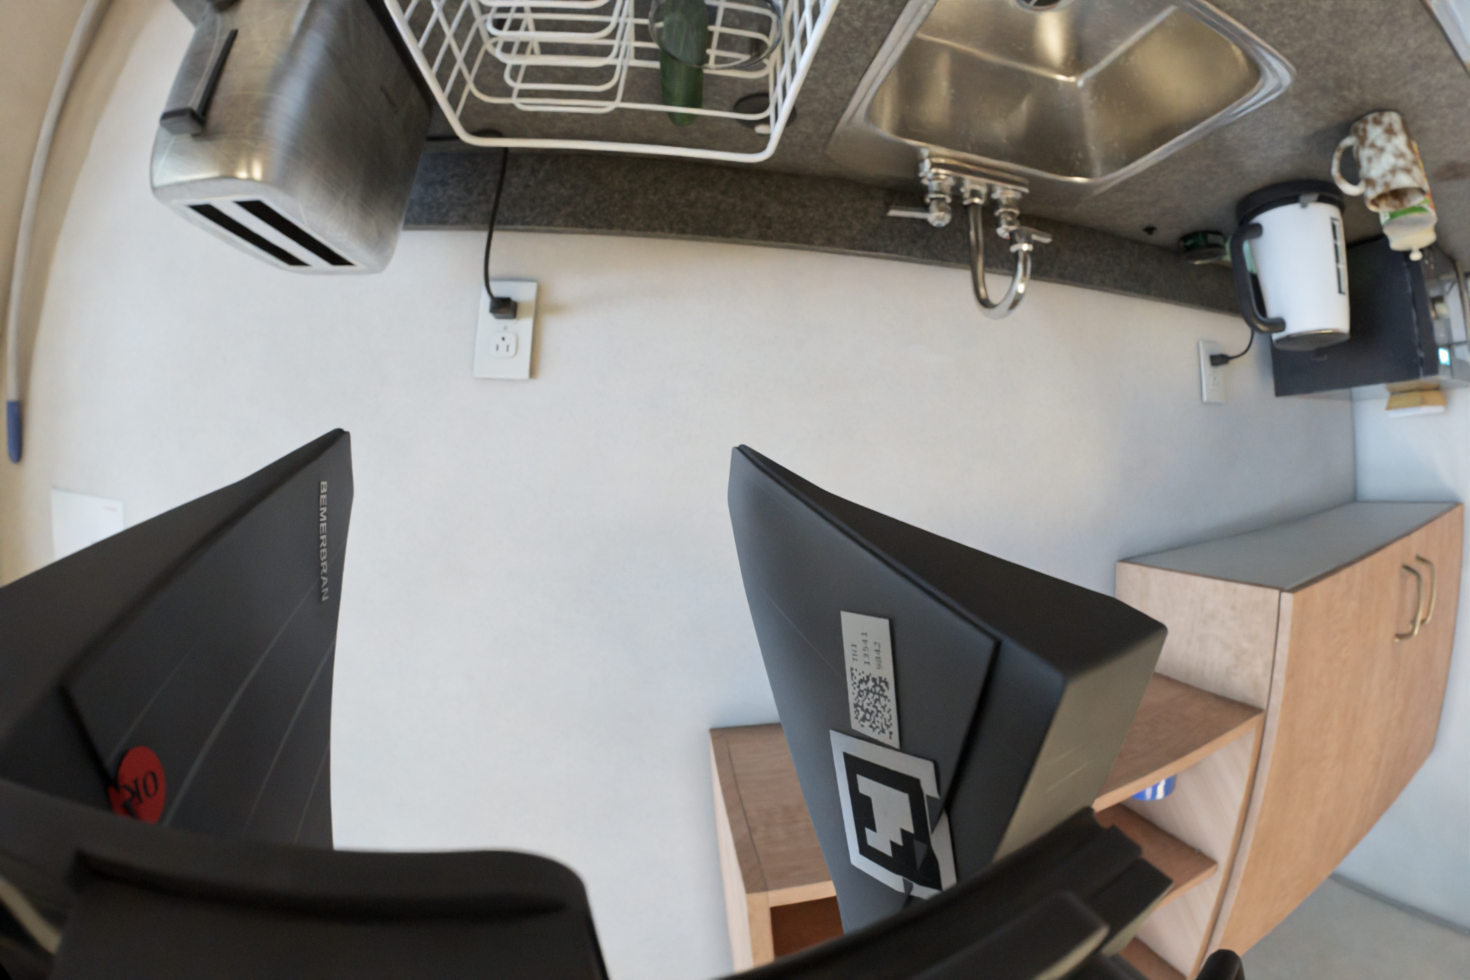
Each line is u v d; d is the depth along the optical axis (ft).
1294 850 1.694
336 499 0.210
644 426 2.046
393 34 1.095
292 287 1.594
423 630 1.660
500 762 1.676
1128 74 1.980
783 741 1.898
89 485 1.057
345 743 1.447
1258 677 1.773
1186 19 1.630
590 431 1.978
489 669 1.729
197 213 0.786
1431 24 0.892
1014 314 2.639
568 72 1.482
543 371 1.941
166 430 1.296
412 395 1.756
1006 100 2.170
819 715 0.247
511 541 1.829
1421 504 3.032
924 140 2.041
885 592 0.211
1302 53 1.213
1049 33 1.947
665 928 1.751
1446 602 2.518
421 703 1.607
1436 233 2.184
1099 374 2.780
